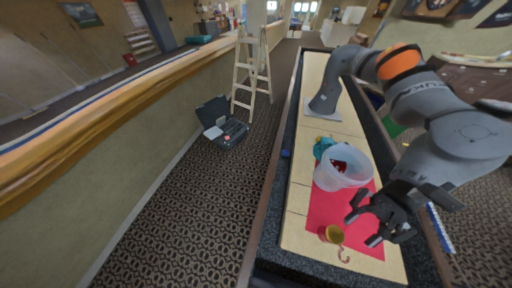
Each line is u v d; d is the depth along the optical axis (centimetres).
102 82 349.3
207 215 115.4
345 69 67.0
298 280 43.6
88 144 69.4
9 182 44.2
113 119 78.6
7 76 219.3
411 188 21.9
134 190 107.6
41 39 242.3
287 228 47.7
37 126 215.6
